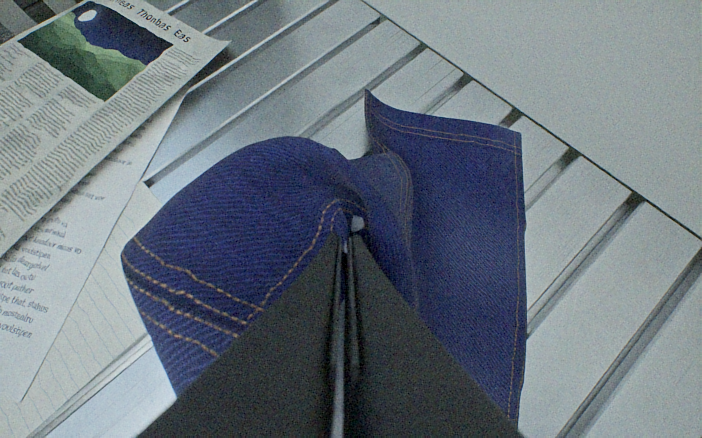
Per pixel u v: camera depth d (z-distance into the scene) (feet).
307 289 0.197
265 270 0.324
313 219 0.351
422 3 0.832
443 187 0.738
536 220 0.713
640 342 0.638
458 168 0.751
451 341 0.606
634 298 0.645
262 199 0.357
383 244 0.331
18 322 0.677
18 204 0.778
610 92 0.630
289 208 0.358
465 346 0.608
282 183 0.374
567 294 0.653
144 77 0.914
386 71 0.906
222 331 0.276
